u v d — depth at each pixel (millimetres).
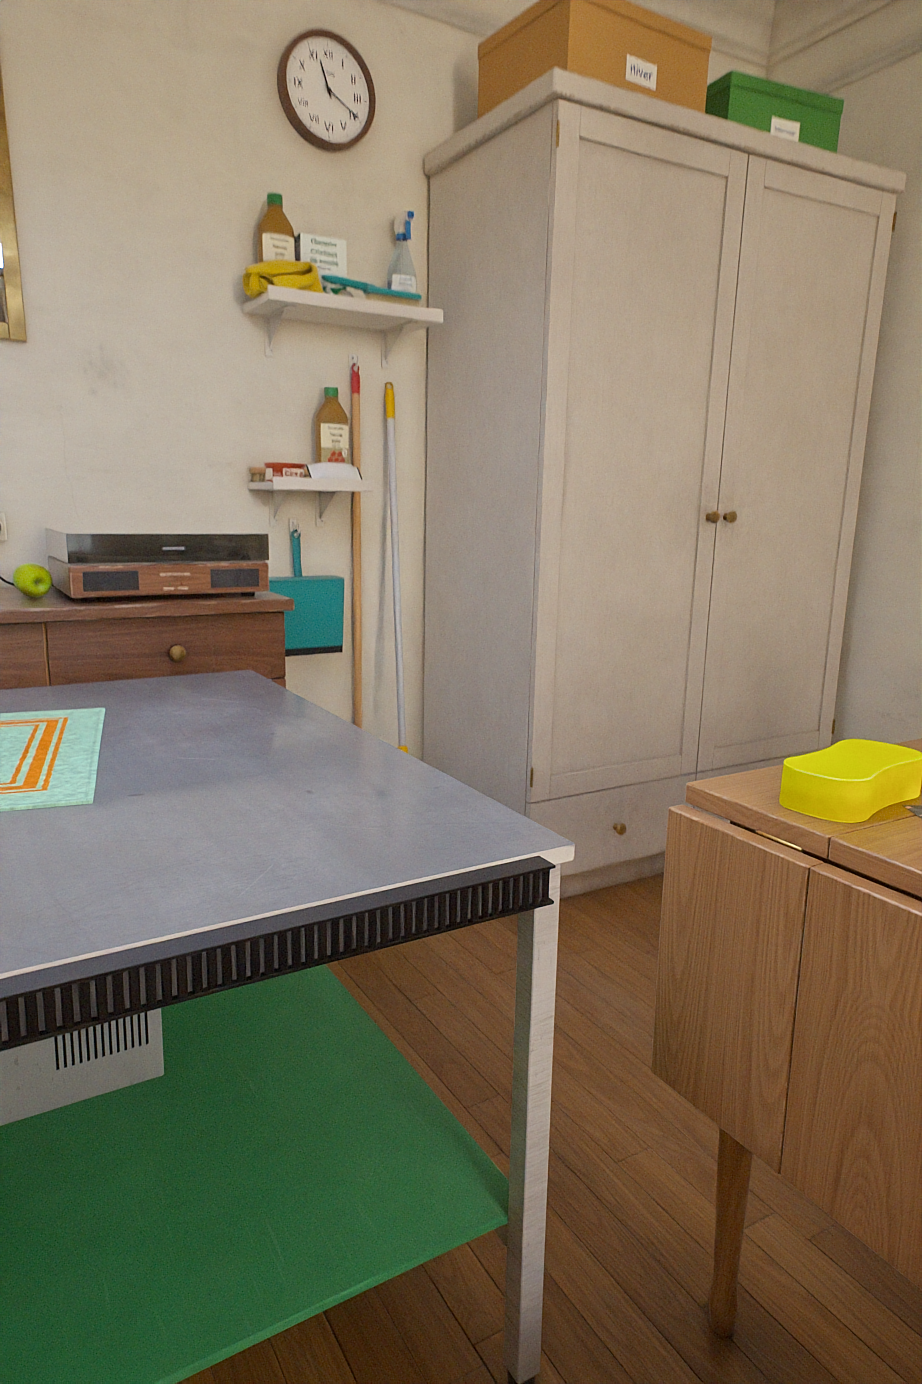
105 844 952
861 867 883
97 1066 1284
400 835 990
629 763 2469
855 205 2496
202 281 2236
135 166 2117
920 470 2655
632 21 2135
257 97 2224
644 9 2143
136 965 717
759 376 2449
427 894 850
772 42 2934
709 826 1017
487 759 2475
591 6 2066
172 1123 1238
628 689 2424
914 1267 848
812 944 909
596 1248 1327
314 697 2600
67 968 710
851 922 868
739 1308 1238
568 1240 1340
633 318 2200
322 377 2434
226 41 2168
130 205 2127
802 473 2608
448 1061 1751
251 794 1119
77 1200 1106
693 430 2366
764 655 2675
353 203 2390
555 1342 1182
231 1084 1320
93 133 2064
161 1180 1137
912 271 2629
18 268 2022
